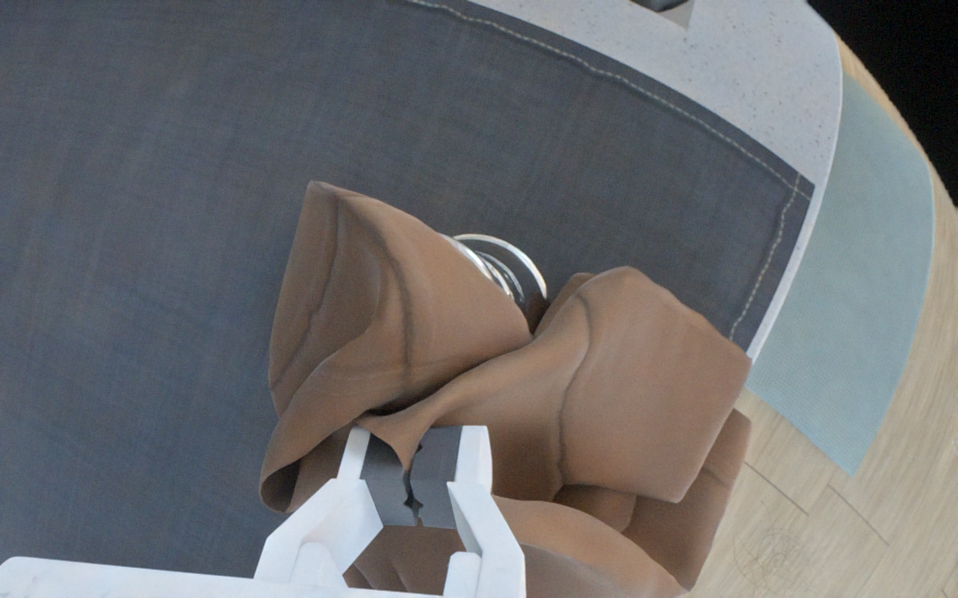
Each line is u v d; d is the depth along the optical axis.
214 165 0.226
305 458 0.157
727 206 0.141
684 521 0.186
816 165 0.113
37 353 0.310
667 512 0.189
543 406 0.148
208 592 0.124
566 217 0.172
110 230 0.261
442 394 0.127
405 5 0.162
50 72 0.240
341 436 0.155
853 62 0.297
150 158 0.237
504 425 0.155
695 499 0.181
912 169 0.358
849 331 0.624
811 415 0.717
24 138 0.263
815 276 0.629
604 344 0.130
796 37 0.084
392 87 0.181
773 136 0.119
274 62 0.195
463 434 0.131
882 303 0.561
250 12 0.189
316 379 0.132
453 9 0.155
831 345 0.655
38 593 0.142
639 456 0.166
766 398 0.755
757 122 0.120
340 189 0.124
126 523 0.321
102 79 0.231
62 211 0.269
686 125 0.136
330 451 0.157
